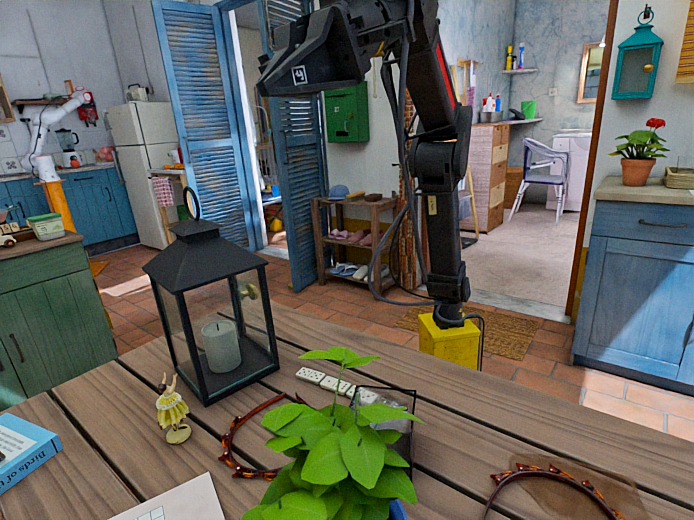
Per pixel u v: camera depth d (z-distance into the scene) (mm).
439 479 458
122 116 3524
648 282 1481
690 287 1403
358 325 2284
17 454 491
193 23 2930
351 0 337
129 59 4089
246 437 531
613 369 1704
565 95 4351
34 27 3664
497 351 1930
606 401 1556
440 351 798
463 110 616
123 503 444
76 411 604
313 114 2701
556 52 4271
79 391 652
